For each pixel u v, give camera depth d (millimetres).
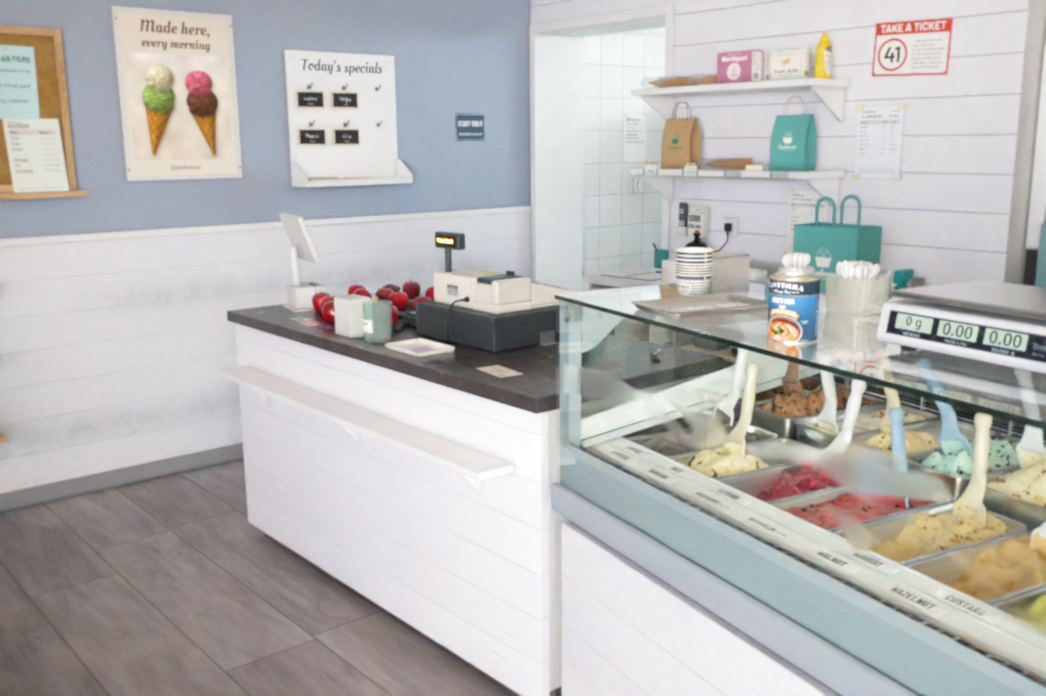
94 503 4347
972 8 3820
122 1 4276
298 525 3583
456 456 2618
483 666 2796
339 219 5101
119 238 4404
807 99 4422
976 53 3832
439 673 2927
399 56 5203
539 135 5836
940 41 3930
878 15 4114
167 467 4712
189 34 4474
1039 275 3736
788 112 4505
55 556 3788
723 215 4865
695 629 1991
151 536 3974
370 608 3340
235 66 4641
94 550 3841
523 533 2569
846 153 4312
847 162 4315
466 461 2576
